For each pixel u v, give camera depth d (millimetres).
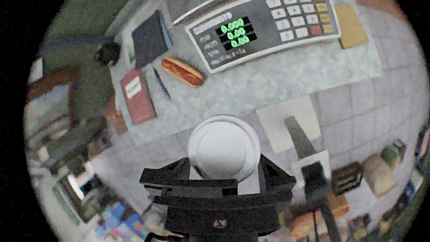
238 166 128
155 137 455
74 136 1216
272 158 1315
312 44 228
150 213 2855
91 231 1811
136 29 299
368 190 1076
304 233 1102
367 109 835
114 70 410
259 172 142
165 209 82
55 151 659
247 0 163
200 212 75
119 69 399
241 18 190
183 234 89
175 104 378
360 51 182
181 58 322
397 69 456
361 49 178
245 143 124
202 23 201
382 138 826
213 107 350
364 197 1131
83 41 192
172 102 379
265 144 1280
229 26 203
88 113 940
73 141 1234
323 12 144
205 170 132
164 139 1630
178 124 401
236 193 96
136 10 284
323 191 329
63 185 1918
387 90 645
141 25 293
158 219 2644
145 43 320
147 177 93
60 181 1722
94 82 577
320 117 1040
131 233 3165
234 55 244
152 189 95
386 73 586
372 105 795
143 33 308
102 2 123
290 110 1091
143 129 462
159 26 281
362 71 201
